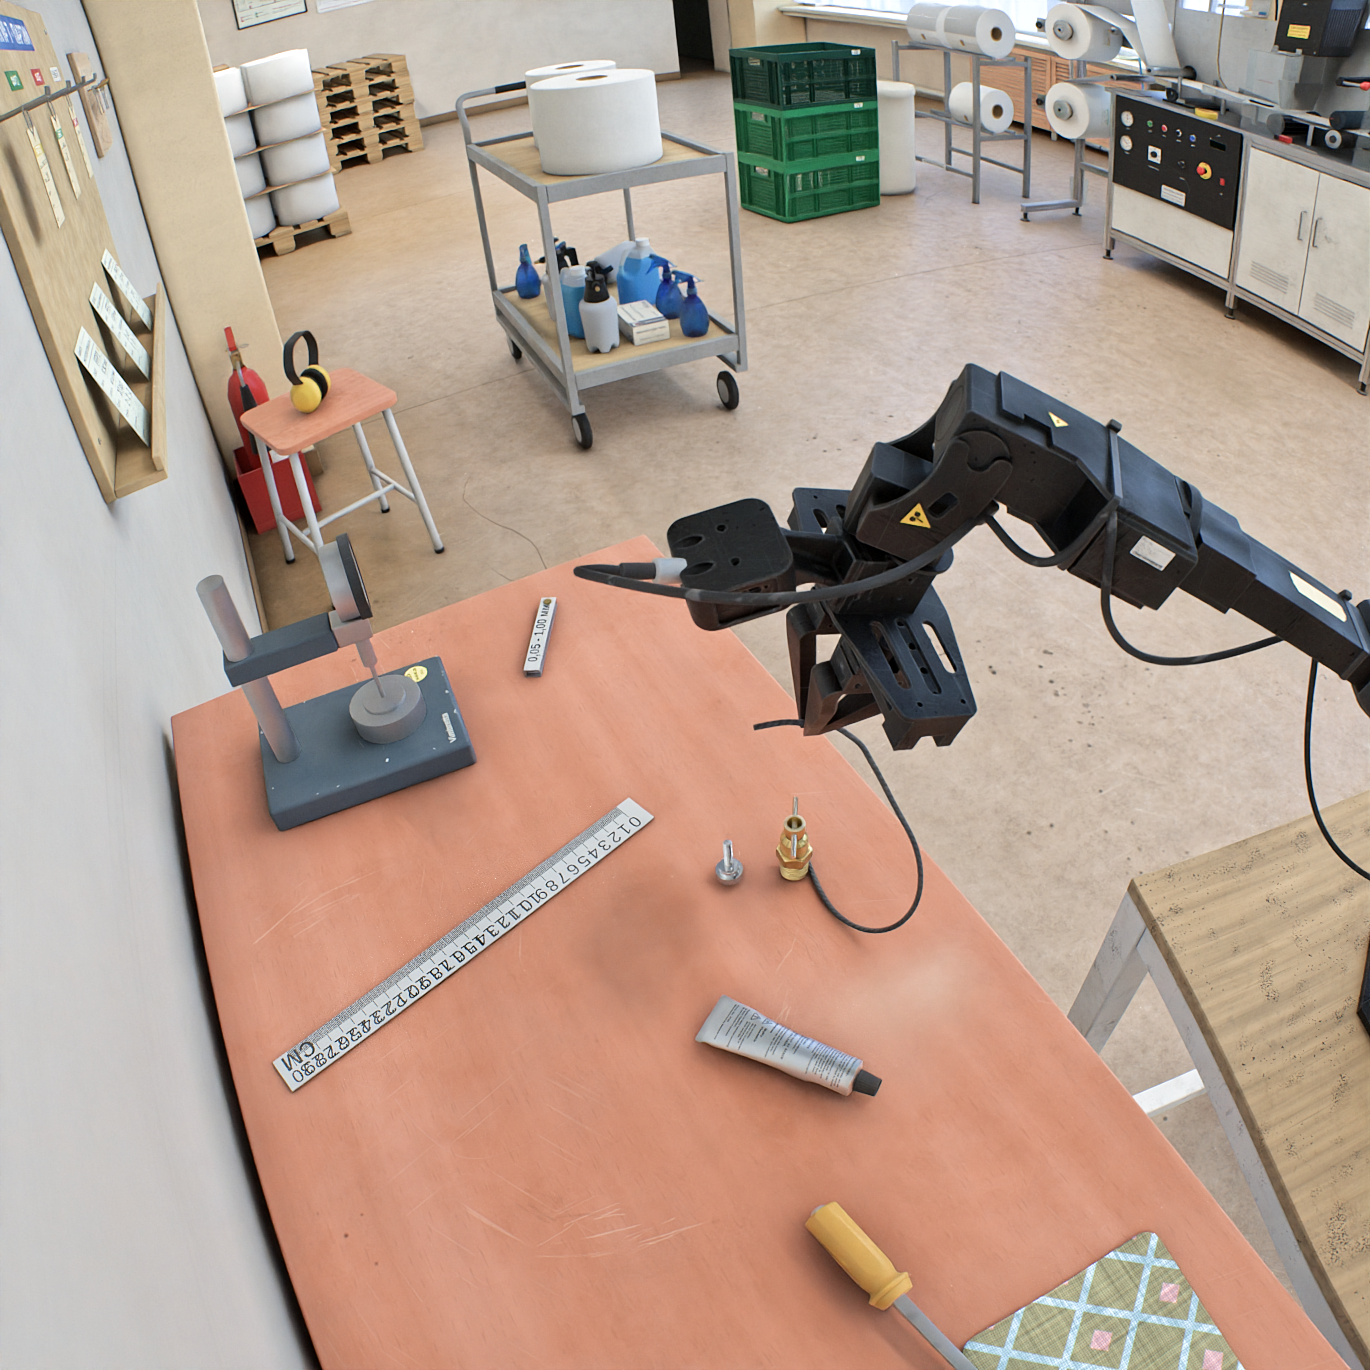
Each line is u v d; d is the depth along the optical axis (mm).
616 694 820
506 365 3354
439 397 3216
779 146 4126
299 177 4763
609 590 925
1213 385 2967
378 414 3174
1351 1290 461
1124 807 1722
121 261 1515
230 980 637
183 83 1990
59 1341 251
